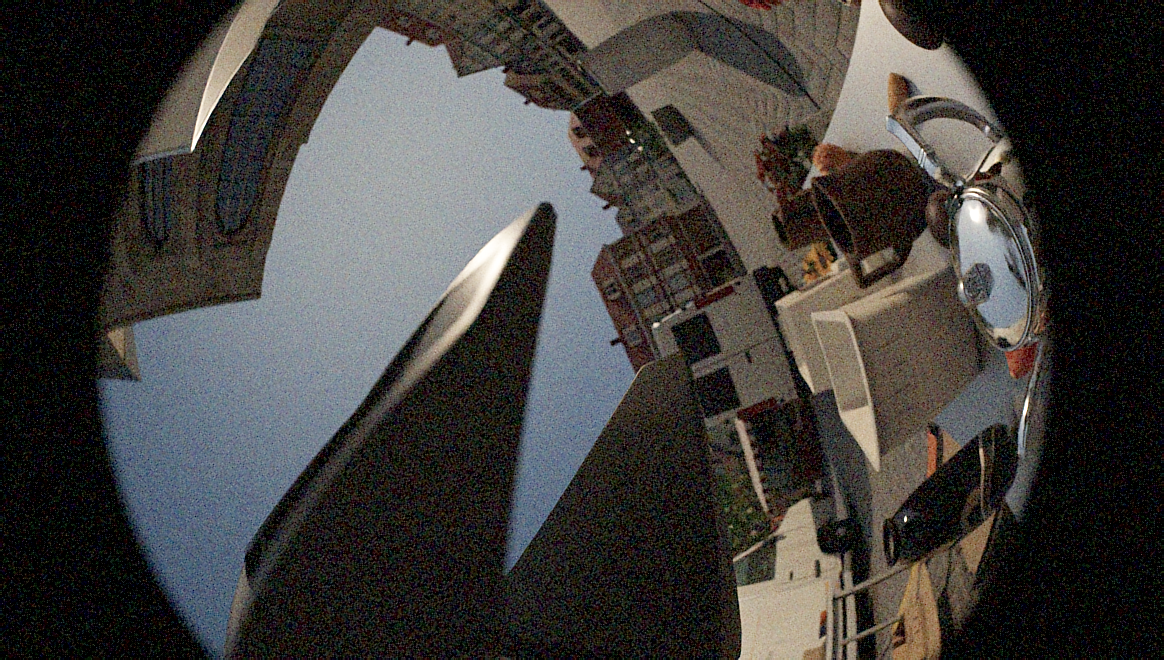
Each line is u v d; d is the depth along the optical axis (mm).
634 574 55
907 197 181
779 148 762
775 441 10576
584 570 62
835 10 248
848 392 428
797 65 751
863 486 2561
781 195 924
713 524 51
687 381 69
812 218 542
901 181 179
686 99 3821
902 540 135
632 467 68
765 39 793
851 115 256
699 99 3076
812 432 8063
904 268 330
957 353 171
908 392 219
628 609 51
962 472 102
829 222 320
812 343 531
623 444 72
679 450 63
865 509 2461
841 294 480
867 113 212
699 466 58
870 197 216
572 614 57
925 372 205
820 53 530
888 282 403
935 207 127
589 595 57
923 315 204
